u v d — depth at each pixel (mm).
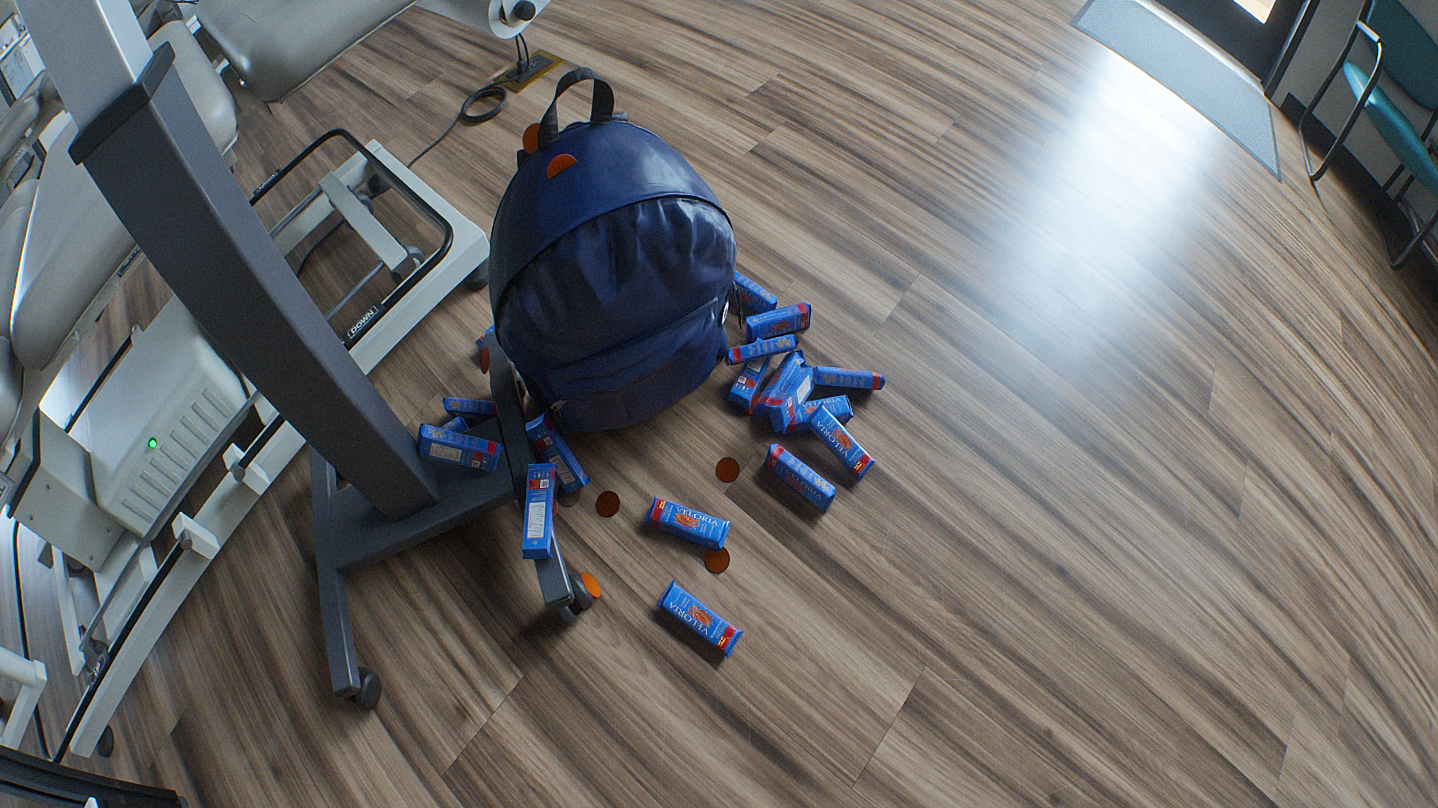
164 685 632
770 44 1394
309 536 778
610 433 872
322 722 654
